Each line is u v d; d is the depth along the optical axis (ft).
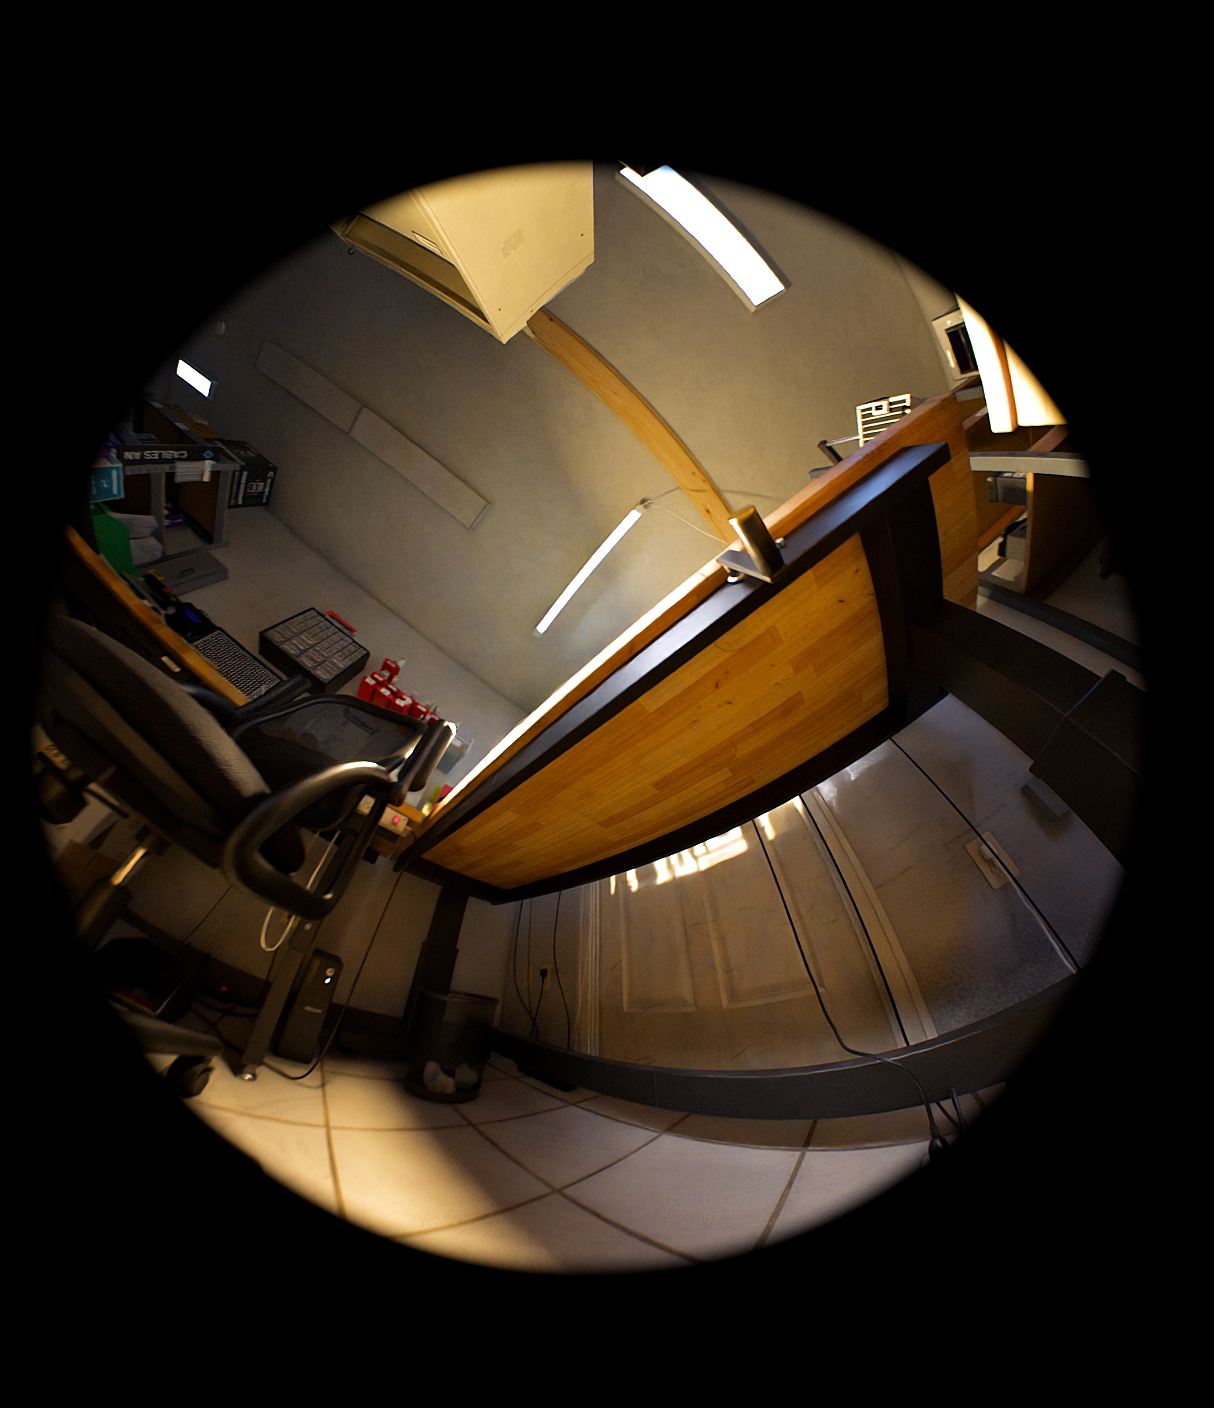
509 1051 1.702
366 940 2.514
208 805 0.407
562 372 3.174
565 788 2.009
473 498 4.567
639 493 4.769
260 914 1.719
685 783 1.977
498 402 3.494
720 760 1.822
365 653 4.574
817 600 1.096
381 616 5.892
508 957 3.778
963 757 1.264
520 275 0.871
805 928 1.674
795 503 0.865
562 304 2.234
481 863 3.080
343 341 1.978
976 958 0.593
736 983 1.747
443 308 2.028
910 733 1.741
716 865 2.704
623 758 1.799
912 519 0.626
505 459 4.270
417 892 3.475
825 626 1.178
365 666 4.901
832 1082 0.502
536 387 3.352
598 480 4.617
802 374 2.678
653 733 1.660
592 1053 1.924
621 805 2.151
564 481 4.625
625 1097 0.978
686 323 2.401
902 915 1.132
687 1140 0.690
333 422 2.984
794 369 2.649
